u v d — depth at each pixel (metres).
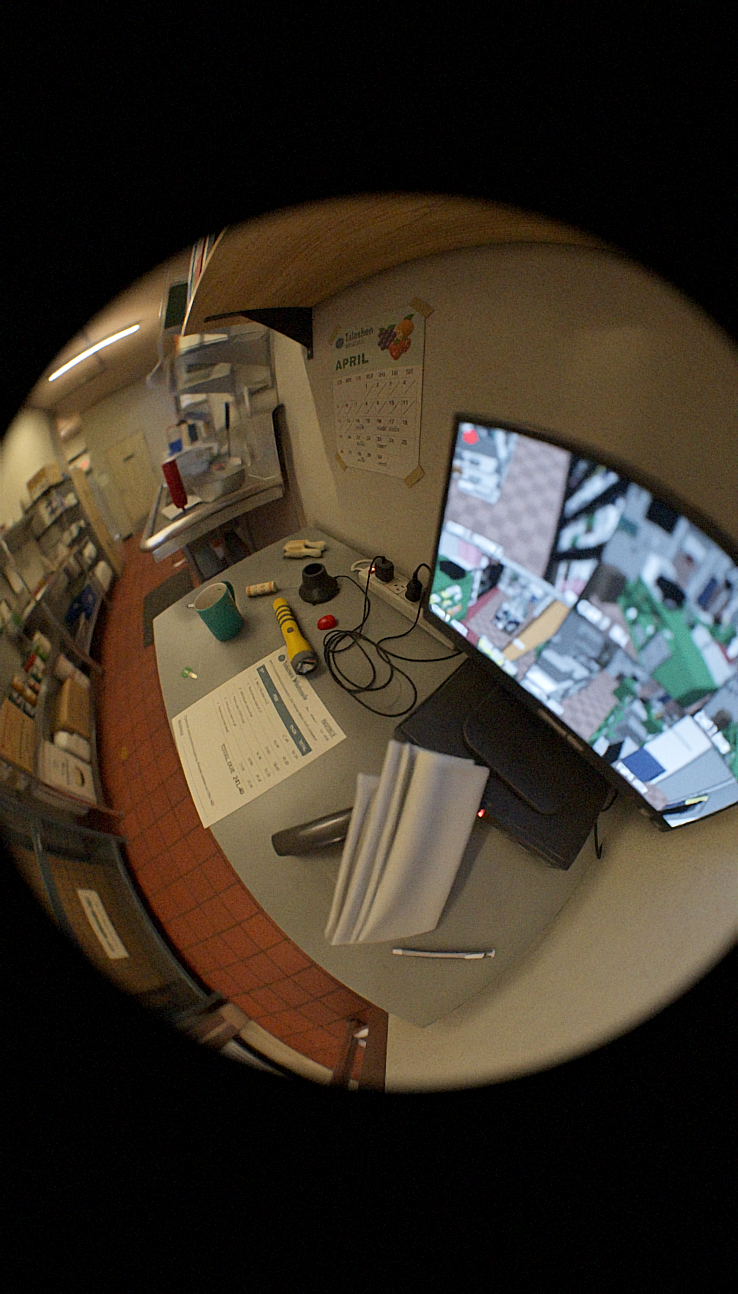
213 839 0.695
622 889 0.137
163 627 0.475
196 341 0.491
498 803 0.250
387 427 0.353
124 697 1.044
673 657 0.102
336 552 0.646
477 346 0.169
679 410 0.071
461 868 0.237
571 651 0.169
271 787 0.294
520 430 0.117
